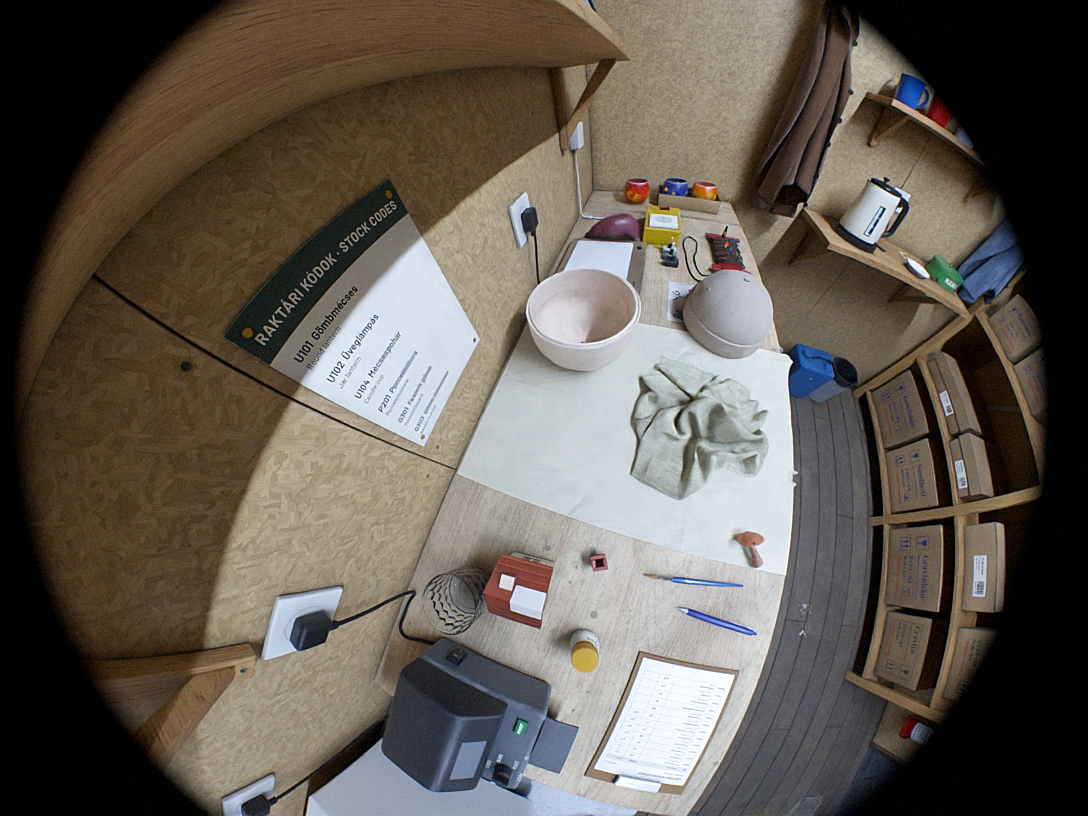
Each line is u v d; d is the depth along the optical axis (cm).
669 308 48.6
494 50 12.3
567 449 40.1
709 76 33.0
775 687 54.5
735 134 45.1
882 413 76.5
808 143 30.0
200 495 9.8
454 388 37.2
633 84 44.2
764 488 29.9
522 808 16.6
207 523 10.1
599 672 24.7
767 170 47.2
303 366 16.1
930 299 31.7
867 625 48.3
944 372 38.6
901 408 63.8
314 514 19.1
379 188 16.6
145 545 5.7
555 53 17.7
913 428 55.3
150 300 5.5
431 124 17.7
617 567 30.9
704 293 38.6
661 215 56.9
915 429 54.0
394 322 23.6
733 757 42.5
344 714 21.2
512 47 12.5
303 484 17.8
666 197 65.8
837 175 35.6
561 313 49.8
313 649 18.3
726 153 52.0
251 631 12.0
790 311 91.0
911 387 57.9
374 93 11.3
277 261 12.0
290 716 13.1
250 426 13.0
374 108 12.2
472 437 45.1
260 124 6.0
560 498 36.9
